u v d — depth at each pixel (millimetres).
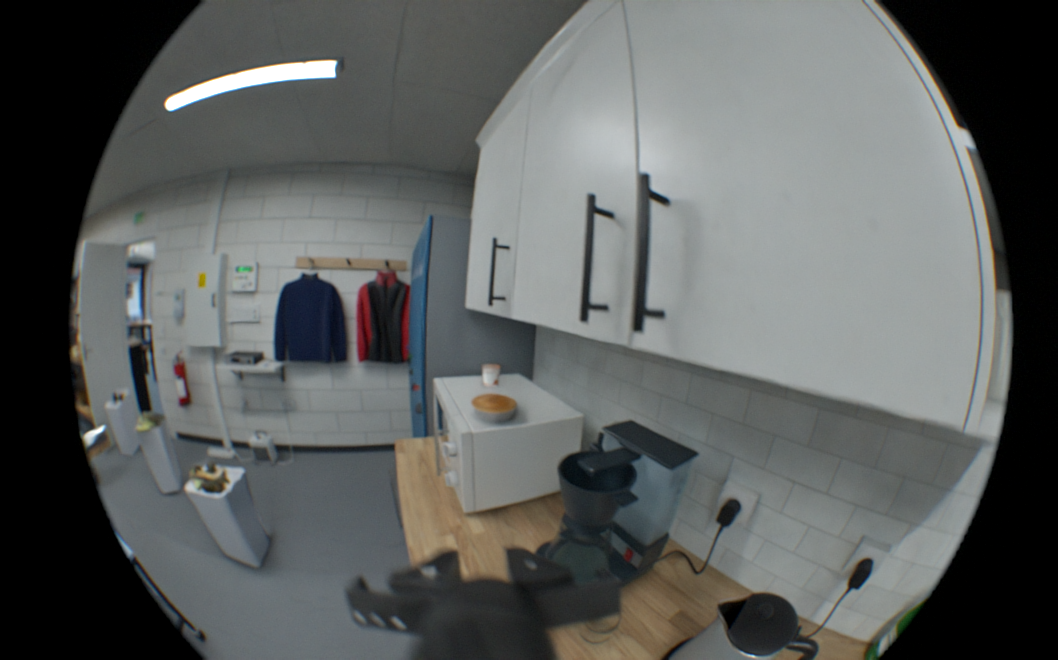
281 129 1059
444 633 55
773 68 132
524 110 637
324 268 1902
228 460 1306
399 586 100
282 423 1800
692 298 261
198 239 1173
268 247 1610
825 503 271
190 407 1216
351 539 1192
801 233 158
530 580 116
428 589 103
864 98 64
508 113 751
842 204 120
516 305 643
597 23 345
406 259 2236
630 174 329
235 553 567
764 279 193
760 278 196
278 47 420
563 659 262
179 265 1070
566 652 278
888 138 61
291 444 1845
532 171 583
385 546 1231
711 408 535
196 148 686
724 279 229
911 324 77
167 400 1019
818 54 81
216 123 623
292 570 764
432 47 779
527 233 599
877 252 100
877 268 102
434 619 67
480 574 463
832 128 107
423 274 1017
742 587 354
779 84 135
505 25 691
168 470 577
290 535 999
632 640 292
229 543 558
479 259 922
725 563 420
